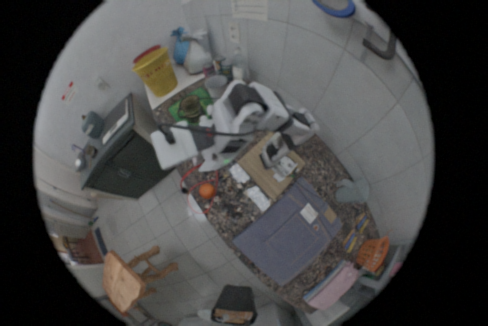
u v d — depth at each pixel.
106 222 1.165
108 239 1.040
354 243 0.264
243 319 0.358
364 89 0.178
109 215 1.219
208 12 0.380
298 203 0.347
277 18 0.227
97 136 0.621
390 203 0.178
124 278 0.310
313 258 0.263
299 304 0.186
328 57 0.217
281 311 0.492
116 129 0.595
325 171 0.410
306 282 0.244
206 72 0.557
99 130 0.611
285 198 0.360
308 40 0.225
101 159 0.567
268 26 0.282
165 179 1.401
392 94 0.092
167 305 0.632
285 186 0.394
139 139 0.770
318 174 0.409
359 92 0.200
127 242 1.065
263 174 0.417
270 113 0.118
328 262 0.263
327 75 0.267
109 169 0.698
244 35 0.401
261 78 0.553
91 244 0.894
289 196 0.359
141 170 1.018
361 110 0.226
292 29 0.231
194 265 0.990
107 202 1.307
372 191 0.282
